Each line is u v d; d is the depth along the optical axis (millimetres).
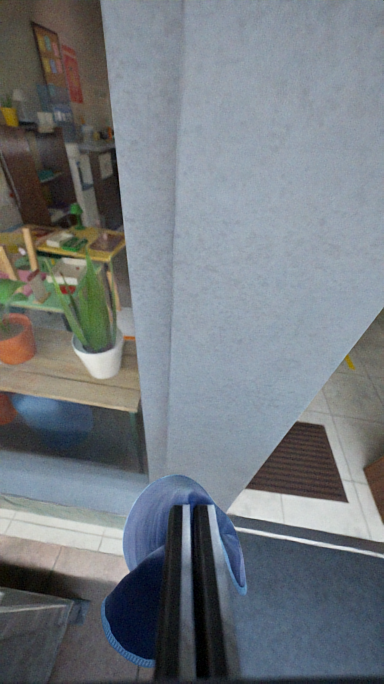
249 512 1147
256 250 172
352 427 1530
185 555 83
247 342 231
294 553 1051
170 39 127
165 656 57
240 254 175
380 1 99
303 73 114
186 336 236
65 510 915
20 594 763
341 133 126
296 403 286
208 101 124
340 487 1260
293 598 952
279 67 114
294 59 112
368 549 1087
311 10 102
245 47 111
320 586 984
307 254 169
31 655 684
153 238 197
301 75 114
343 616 931
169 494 156
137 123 150
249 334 224
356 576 1017
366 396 1721
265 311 205
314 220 154
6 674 659
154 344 281
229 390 286
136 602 117
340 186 141
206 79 119
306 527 1126
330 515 1170
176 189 153
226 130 131
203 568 78
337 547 1084
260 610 920
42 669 670
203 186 150
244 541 1064
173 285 200
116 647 120
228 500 574
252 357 244
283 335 220
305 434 1456
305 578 997
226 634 61
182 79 121
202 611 67
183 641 59
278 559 1031
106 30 127
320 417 1560
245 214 157
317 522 1144
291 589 970
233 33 109
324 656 857
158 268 215
